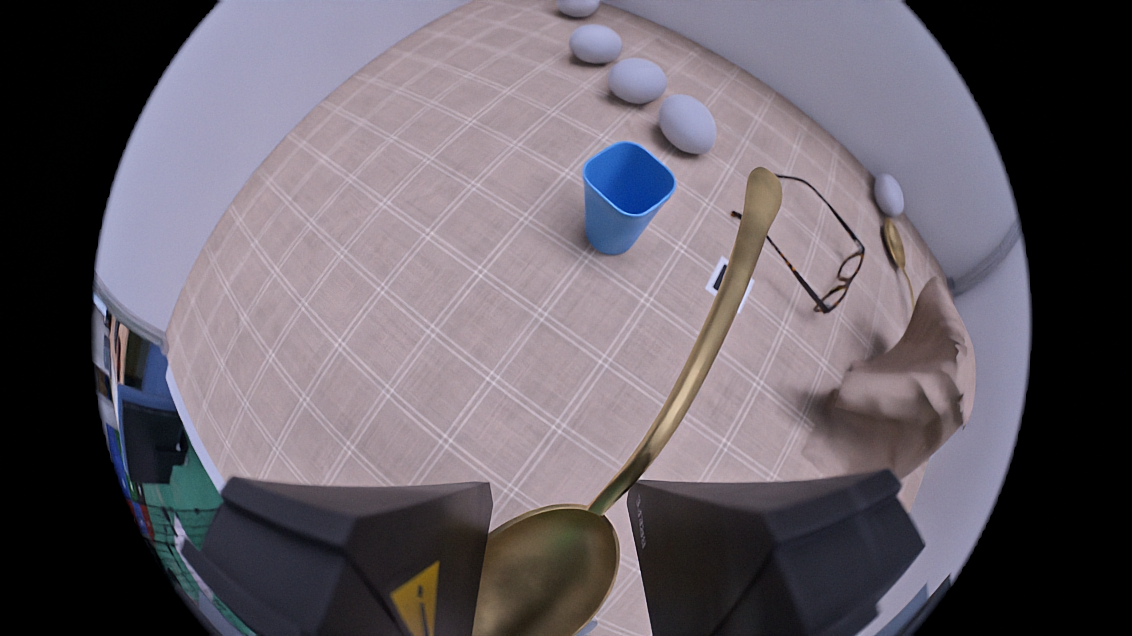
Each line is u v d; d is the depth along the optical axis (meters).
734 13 0.386
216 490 0.936
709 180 0.405
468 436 0.322
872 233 0.414
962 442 0.242
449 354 0.339
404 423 0.321
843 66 0.326
